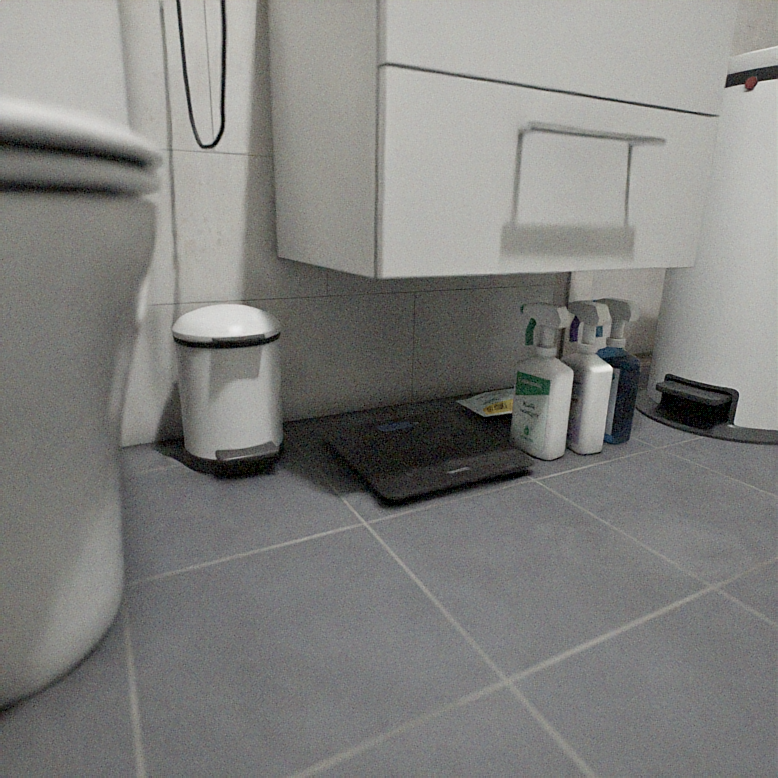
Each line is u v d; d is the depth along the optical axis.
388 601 0.601
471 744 0.439
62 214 0.331
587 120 0.742
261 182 0.978
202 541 0.705
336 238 0.768
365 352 1.163
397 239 0.657
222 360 0.834
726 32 0.819
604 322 0.936
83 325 0.380
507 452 0.933
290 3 0.818
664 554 0.695
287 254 0.968
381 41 0.599
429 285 1.193
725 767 0.424
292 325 1.073
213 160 0.933
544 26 0.675
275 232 1.012
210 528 0.735
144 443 1.001
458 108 0.650
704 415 1.157
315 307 1.085
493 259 0.729
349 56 0.668
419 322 1.206
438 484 0.816
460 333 1.264
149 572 0.642
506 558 0.681
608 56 0.731
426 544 0.707
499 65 0.660
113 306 0.406
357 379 1.171
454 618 0.577
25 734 0.441
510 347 1.345
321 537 0.719
